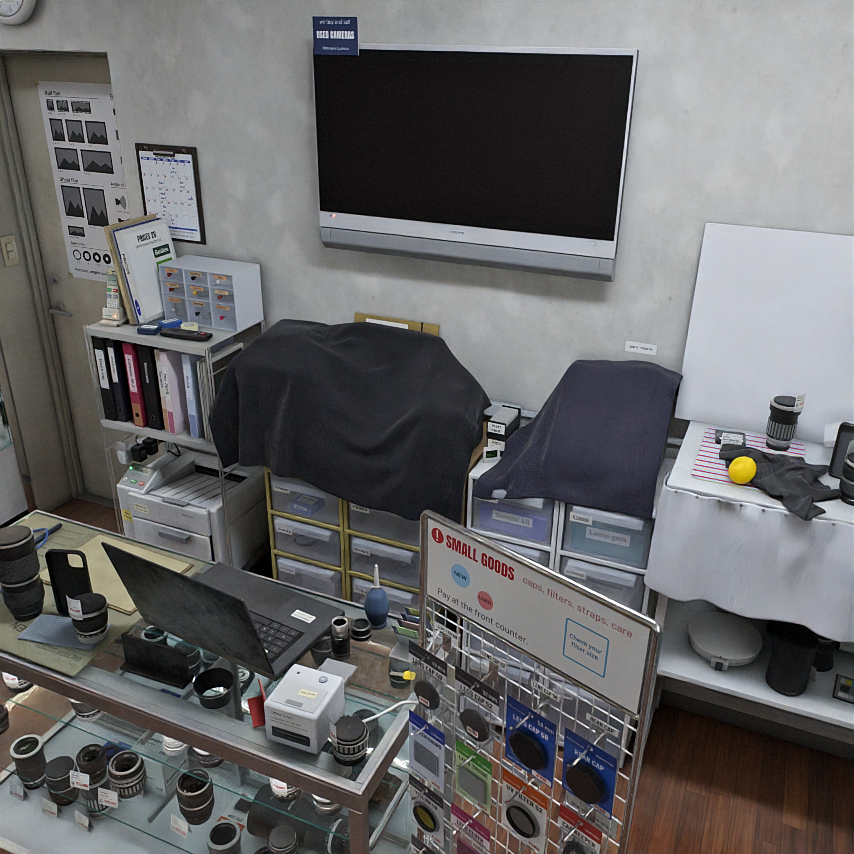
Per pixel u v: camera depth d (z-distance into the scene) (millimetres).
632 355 2414
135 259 2736
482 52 2155
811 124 2007
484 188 2294
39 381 3729
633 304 2354
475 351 2616
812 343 2175
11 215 3439
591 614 1112
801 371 2208
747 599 2052
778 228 2126
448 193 2342
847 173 2017
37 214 3492
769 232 2133
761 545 1985
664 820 2431
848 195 2034
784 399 2165
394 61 2257
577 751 1175
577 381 2345
